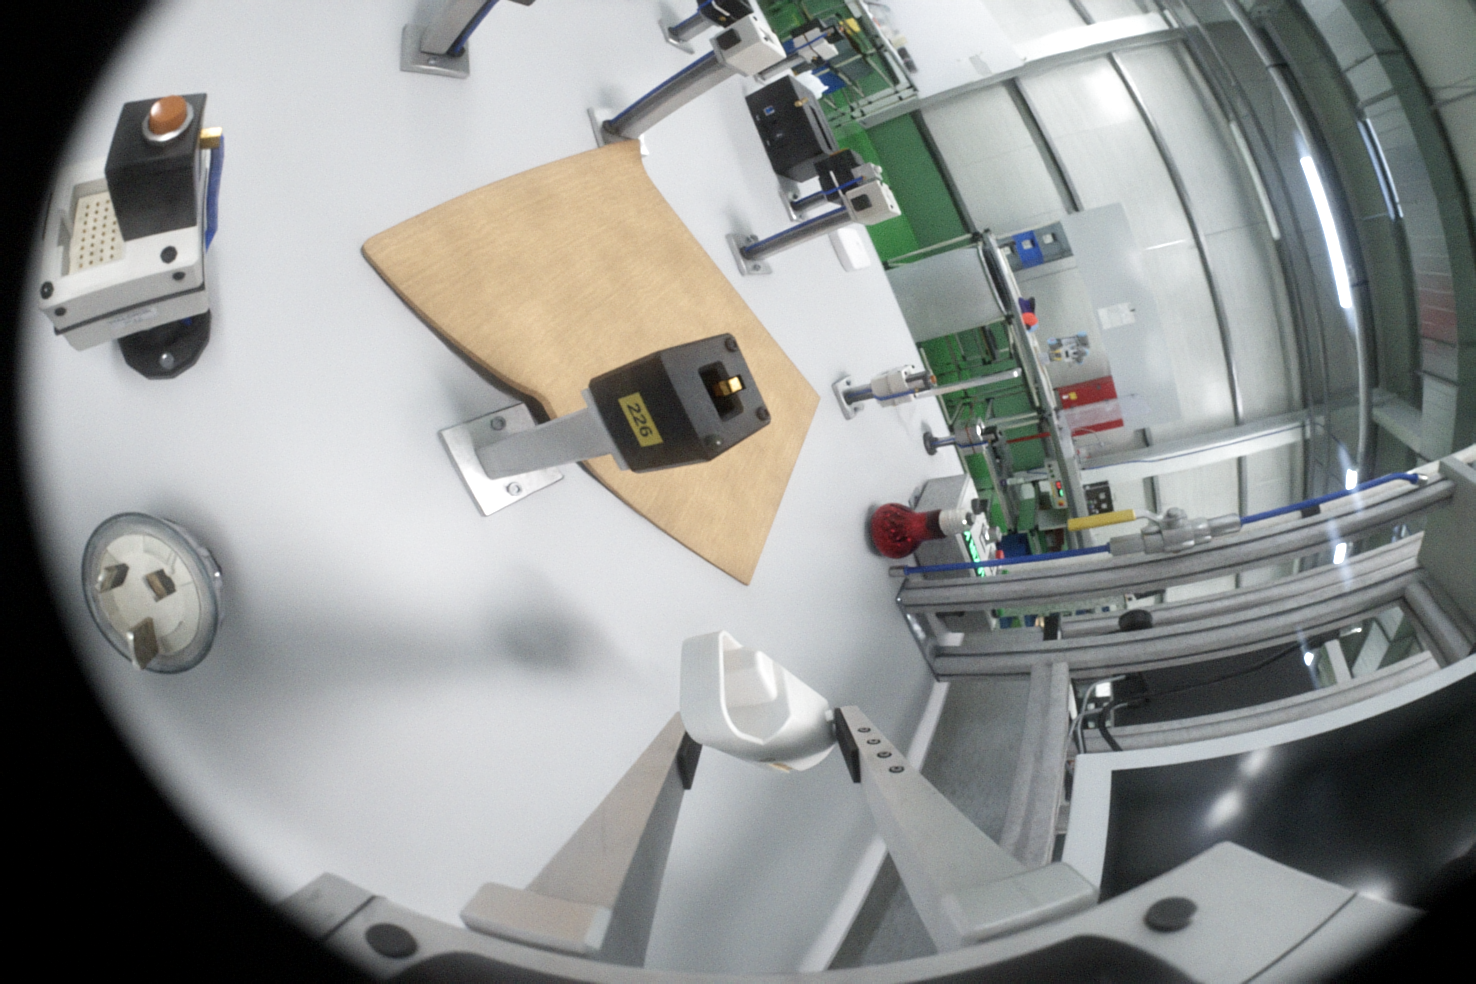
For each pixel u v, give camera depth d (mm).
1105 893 100
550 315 201
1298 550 282
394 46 113
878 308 657
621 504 215
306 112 82
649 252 277
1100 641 407
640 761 75
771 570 299
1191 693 453
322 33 71
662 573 221
